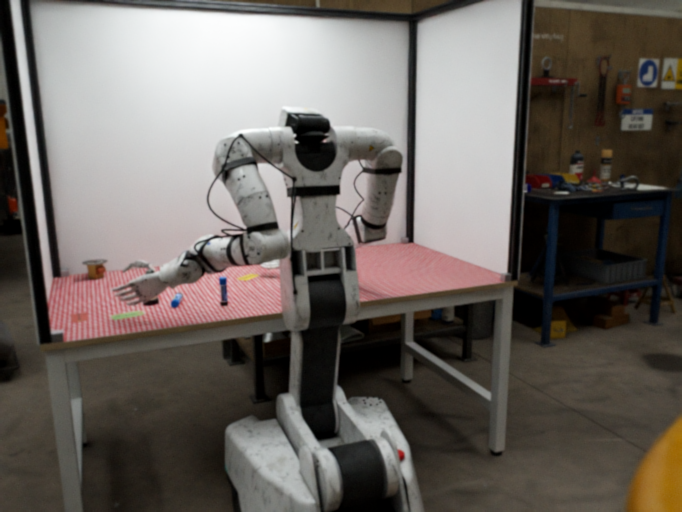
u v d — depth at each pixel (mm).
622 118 4144
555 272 3683
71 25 2216
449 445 2474
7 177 4611
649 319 3919
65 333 1719
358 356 3418
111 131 2339
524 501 2106
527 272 4059
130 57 2314
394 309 2063
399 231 2928
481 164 2377
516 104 2108
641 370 3189
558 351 3461
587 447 2448
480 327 3630
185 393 2974
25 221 1559
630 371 3178
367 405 2012
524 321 3981
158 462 2372
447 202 2629
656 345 3537
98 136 2325
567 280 3698
